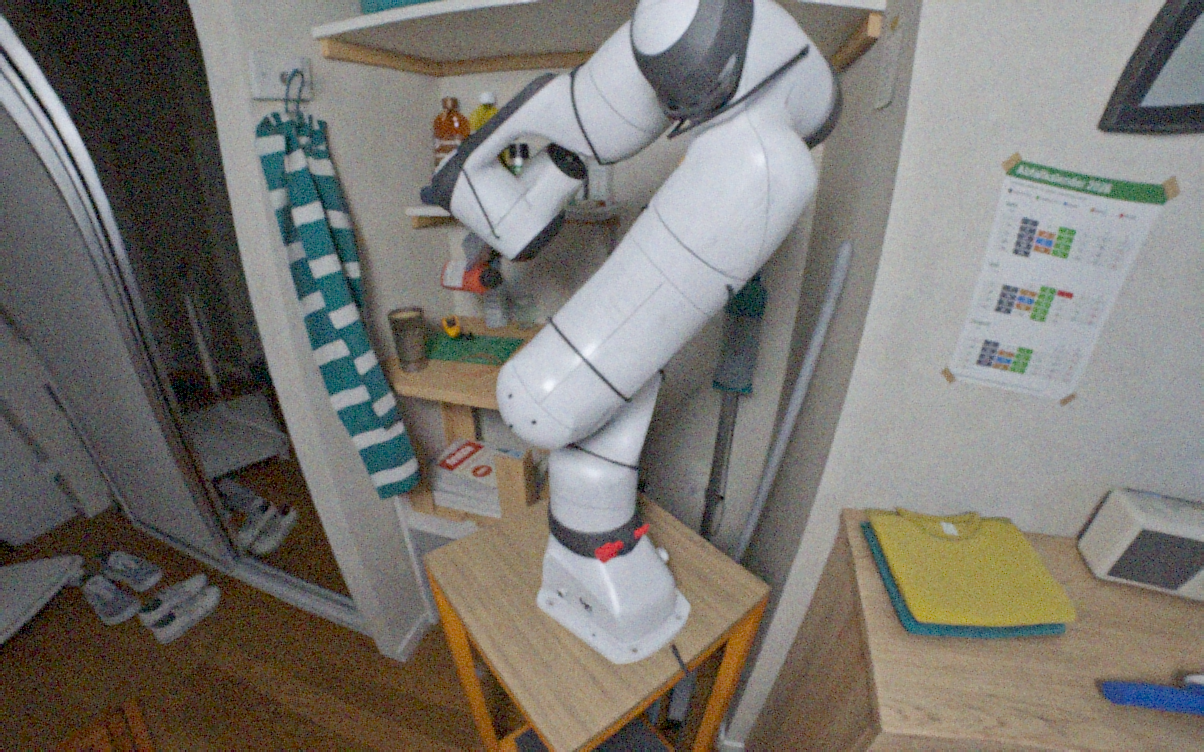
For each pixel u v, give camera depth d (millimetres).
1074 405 568
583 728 495
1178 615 503
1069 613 466
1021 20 397
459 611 628
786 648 933
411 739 1175
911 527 630
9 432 1527
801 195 337
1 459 1517
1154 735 382
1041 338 543
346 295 864
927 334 589
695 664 607
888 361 620
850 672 563
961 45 424
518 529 777
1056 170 451
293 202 763
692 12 276
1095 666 445
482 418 1649
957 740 398
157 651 1271
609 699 528
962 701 429
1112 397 545
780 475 1129
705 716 875
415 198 1173
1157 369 511
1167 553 503
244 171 718
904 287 570
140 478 1440
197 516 1412
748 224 345
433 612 1504
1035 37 400
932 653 487
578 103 452
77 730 1051
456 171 576
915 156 496
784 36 303
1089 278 490
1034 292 520
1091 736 381
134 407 1225
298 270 812
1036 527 669
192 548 1556
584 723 500
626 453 560
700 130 346
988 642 491
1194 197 424
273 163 713
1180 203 429
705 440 1475
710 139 339
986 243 515
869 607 554
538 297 1388
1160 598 526
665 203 371
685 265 376
